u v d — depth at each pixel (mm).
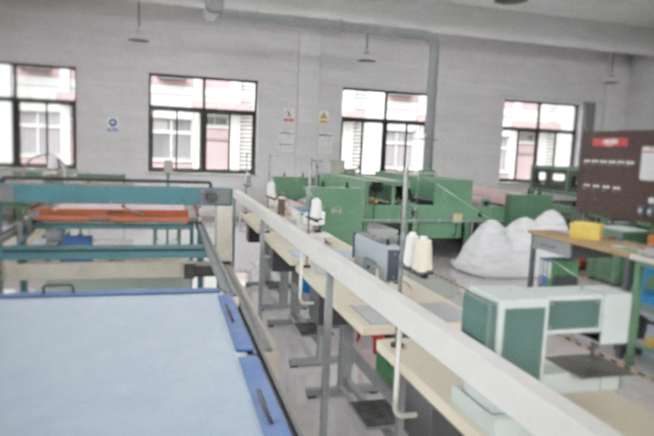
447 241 9665
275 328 4594
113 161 10252
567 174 10118
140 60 10174
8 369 1451
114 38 10016
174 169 10731
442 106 11855
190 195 4195
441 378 1753
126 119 10227
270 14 7703
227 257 4318
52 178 3964
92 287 4754
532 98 12405
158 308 2009
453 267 7427
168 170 7161
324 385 2520
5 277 4162
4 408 1240
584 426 956
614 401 1638
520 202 7959
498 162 12366
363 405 2921
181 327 1822
